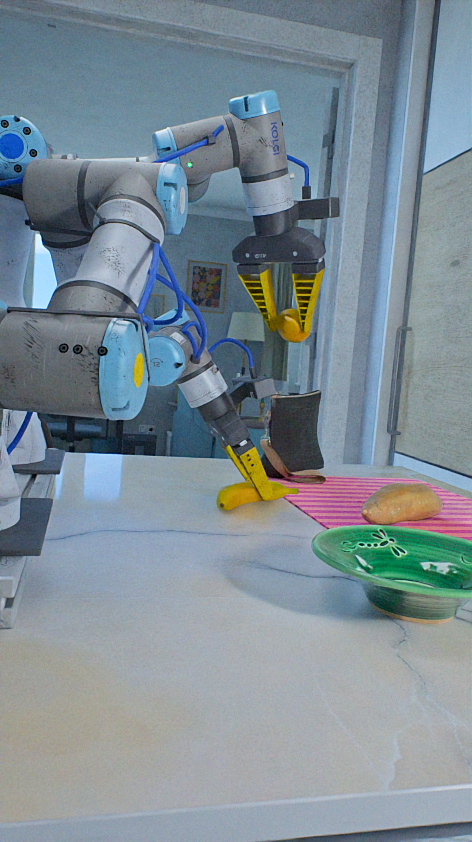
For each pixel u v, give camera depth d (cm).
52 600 52.3
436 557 61.6
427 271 180.1
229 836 30.1
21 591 51.9
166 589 56.7
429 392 175.4
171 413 630.9
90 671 41.2
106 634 46.8
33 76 347.0
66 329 51.4
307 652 46.4
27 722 35.1
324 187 211.8
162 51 307.2
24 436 87.3
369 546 62.9
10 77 350.6
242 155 76.4
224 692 39.9
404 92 188.1
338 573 64.9
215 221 619.6
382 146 197.1
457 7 172.4
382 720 38.1
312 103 354.3
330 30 188.4
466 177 163.4
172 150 74.2
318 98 347.1
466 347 159.1
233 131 74.9
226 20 181.9
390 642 49.2
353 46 190.4
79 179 65.9
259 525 81.6
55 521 76.1
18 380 51.4
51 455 95.6
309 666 44.2
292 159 85.1
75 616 49.5
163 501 90.9
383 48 193.8
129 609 51.7
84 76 342.0
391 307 190.8
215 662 43.8
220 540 73.5
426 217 182.4
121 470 112.3
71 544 67.7
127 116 395.1
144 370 56.3
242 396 92.6
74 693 38.5
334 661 45.3
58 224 68.9
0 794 29.4
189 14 179.6
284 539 76.0
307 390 218.3
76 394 51.2
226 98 356.5
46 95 371.8
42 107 391.0
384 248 195.4
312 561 68.2
